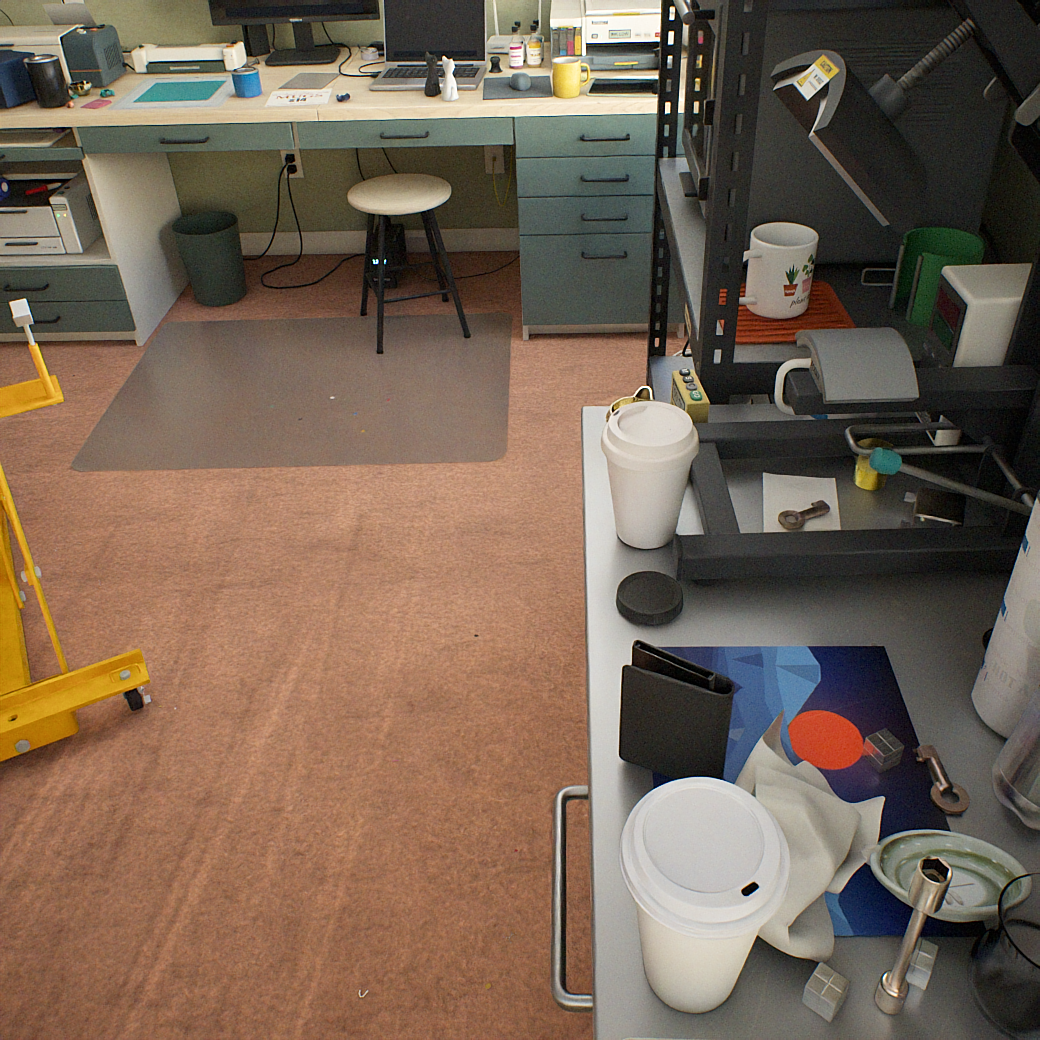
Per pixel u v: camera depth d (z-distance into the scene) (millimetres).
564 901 770
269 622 2171
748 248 1335
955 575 917
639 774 747
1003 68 734
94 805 1796
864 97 728
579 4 3086
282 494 2555
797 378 919
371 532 2417
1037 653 707
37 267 3083
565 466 2620
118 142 2841
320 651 2095
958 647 843
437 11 3010
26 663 2018
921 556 889
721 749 705
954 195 1286
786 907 606
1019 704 737
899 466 809
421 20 3021
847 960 627
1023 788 674
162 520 2481
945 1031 591
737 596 902
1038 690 675
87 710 1981
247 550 2375
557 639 2103
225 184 3689
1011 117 1413
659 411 924
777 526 982
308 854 1702
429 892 1638
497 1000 1491
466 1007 1484
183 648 2114
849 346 878
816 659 833
